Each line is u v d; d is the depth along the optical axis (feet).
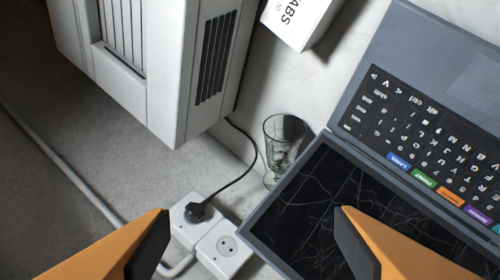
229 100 2.223
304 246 1.611
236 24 1.752
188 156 2.581
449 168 1.541
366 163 1.779
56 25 2.249
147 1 1.517
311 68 1.838
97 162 2.383
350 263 0.275
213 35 1.639
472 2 1.247
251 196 2.456
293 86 1.977
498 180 1.432
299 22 1.518
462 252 1.564
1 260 1.847
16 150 2.315
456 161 1.504
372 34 1.539
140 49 1.899
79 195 2.192
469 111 1.376
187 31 1.481
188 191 2.378
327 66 1.769
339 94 1.804
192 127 2.043
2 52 2.914
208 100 2.000
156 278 1.950
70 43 2.244
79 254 0.229
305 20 1.495
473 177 1.490
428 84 1.429
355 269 0.262
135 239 0.253
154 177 2.397
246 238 1.641
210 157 2.617
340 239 0.306
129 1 1.749
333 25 1.639
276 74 2.015
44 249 1.930
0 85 2.666
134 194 2.278
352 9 1.543
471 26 1.284
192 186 2.412
